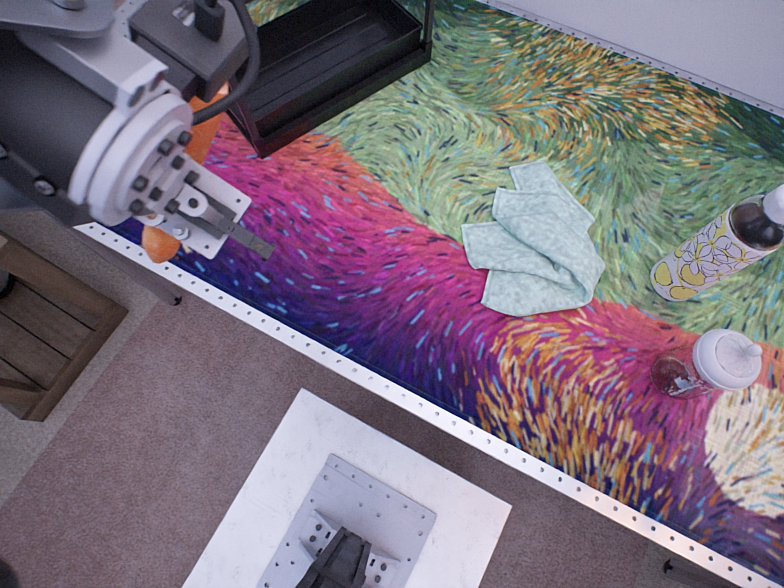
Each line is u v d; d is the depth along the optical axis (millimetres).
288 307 659
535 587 1163
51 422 1309
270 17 865
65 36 118
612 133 767
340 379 1353
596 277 651
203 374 1359
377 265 682
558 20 855
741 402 610
